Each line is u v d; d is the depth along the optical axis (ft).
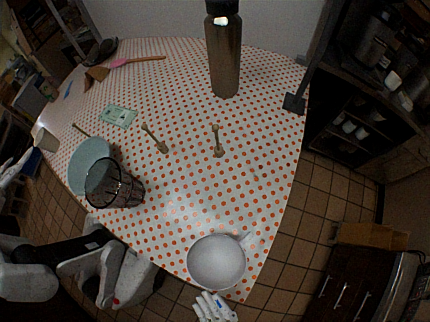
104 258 1.655
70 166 0.922
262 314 2.463
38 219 3.425
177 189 1.028
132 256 2.082
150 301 2.677
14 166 0.641
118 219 0.962
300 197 3.474
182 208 0.980
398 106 1.304
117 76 1.573
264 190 0.992
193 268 0.726
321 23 0.902
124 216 0.970
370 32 0.923
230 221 0.935
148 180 1.061
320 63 1.611
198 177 1.051
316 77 3.046
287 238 3.149
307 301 2.452
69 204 3.667
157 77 1.467
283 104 1.195
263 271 2.910
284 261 2.952
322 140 3.575
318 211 3.302
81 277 1.658
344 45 1.599
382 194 2.999
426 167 1.474
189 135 1.173
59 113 1.488
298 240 3.103
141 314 2.496
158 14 1.492
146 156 1.131
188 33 1.712
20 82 6.640
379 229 1.939
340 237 2.502
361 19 1.081
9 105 3.879
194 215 0.960
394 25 0.524
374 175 2.908
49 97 1.512
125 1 1.290
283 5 0.976
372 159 2.566
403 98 1.252
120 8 1.413
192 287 2.847
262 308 2.534
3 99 3.175
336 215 3.205
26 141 3.348
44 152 1.263
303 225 3.221
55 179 4.034
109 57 1.835
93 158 1.100
